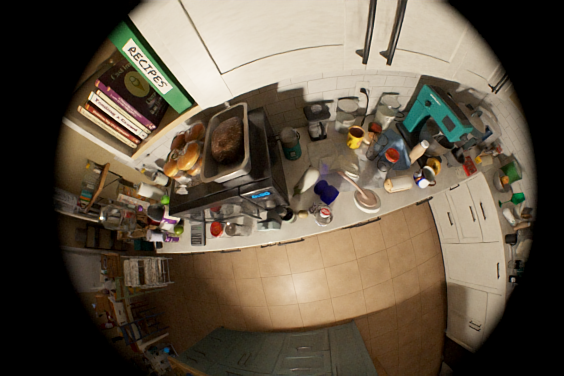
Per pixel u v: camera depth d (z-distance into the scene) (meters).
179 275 1.502
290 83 0.507
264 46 0.163
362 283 1.190
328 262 1.332
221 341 0.832
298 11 0.110
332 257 1.342
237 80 0.210
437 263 1.040
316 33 0.150
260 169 0.404
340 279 1.250
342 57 0.194
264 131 0.453
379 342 0.869
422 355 0.580
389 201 0.579
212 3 0.067
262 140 0.440
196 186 0.430
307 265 1.356
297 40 0.162
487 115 0.420
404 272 1.124
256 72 0.205
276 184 0.433
